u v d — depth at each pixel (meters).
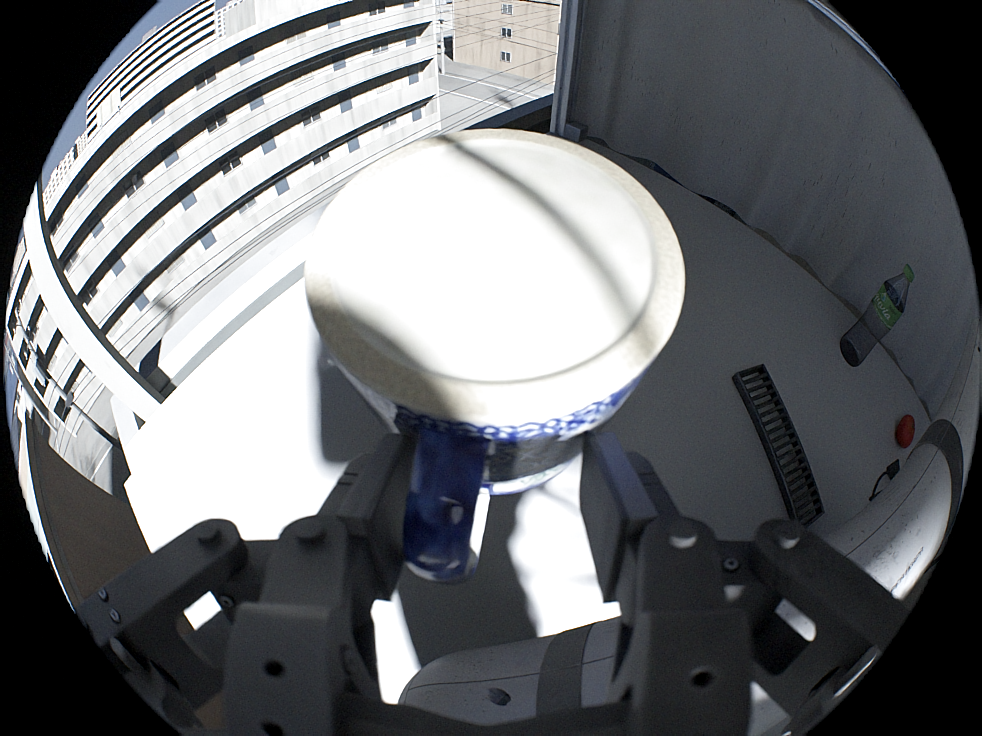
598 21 0.585
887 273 0.472
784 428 0.454
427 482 0.073
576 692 0.112
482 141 0.107
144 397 0.999
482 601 0.356
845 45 0.177
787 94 0.430
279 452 0.433
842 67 0.254
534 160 0.104
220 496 0.395
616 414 0.469
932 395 0.428
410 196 0.097
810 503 0.392
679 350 0.519
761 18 0.330
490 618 0.346
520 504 0.412
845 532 0.110
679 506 0.407
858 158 0.393
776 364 0.510
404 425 0.084
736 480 0.419
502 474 0.110
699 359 0.512
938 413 0.092
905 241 0.383
